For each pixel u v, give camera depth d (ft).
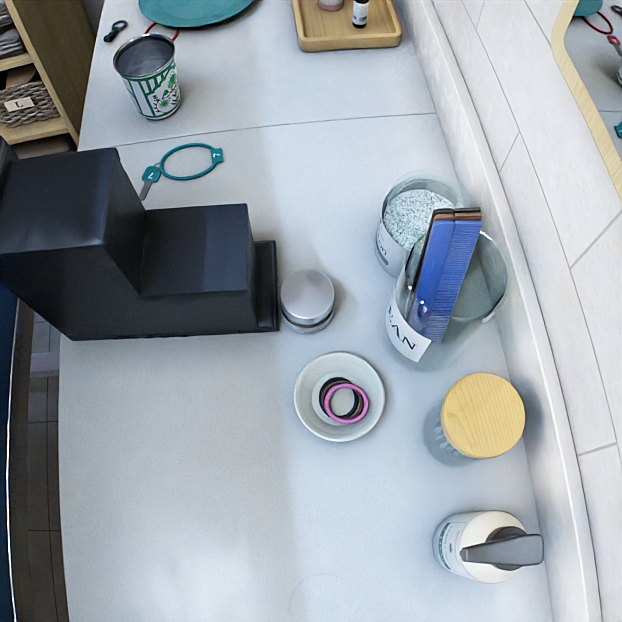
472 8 1.767
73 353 1.824
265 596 1.527
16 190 1.266
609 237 1.192
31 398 4.558
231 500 1.642
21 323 2.163
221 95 2.280
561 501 1.439
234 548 1.584
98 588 1.519
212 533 1.601
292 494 1.651
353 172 2.116
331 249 1.983
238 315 1.690
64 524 1.595
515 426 1.423
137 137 2.193
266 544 1.590
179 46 2.414
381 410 1.693
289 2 2.539
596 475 1.326
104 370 1.802
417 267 1.589
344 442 1.715
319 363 1.764
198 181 2.100
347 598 1.525
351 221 2.029
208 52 2.392
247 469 1.681
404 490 1.655
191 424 1.735
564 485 1.420
